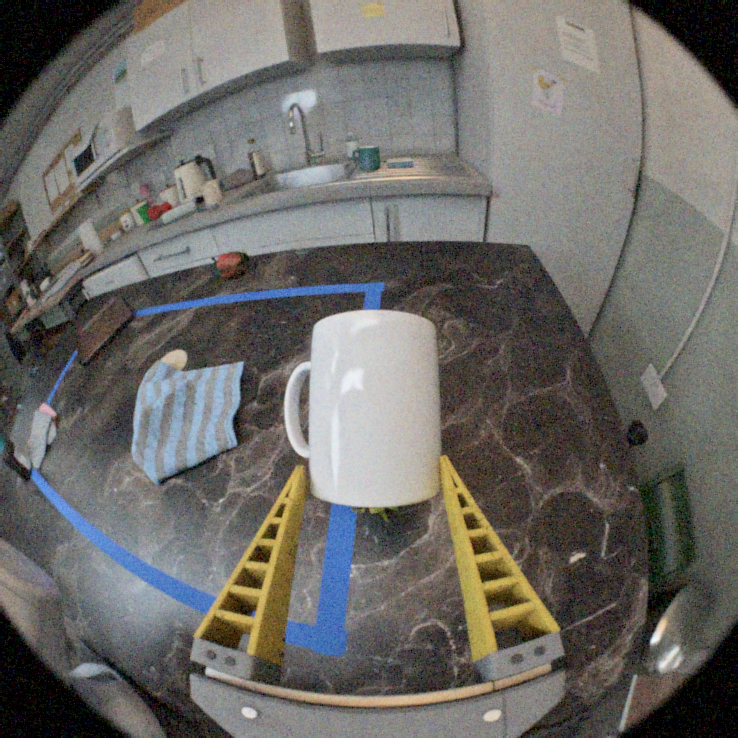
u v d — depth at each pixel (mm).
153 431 384
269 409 448
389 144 1130
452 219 876
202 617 233
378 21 477
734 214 184
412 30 505
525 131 607
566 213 784
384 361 152
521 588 81
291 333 562
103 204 1212
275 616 87
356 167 1013
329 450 151
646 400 765
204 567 283
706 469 390
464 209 844
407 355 156
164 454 368
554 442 358
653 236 625
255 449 402
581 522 276
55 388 562
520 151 662
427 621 235
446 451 374
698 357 484
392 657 208
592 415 373
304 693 53
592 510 282
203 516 333
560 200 755
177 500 348
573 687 111
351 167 996
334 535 315
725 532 201
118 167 1004
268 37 503
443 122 1018
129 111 627
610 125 481
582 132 547
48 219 1105
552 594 226
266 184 1106
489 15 296
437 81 856
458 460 364
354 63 807
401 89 908
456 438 385
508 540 285
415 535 307
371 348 153
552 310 537
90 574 229
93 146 589
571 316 520
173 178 1195
